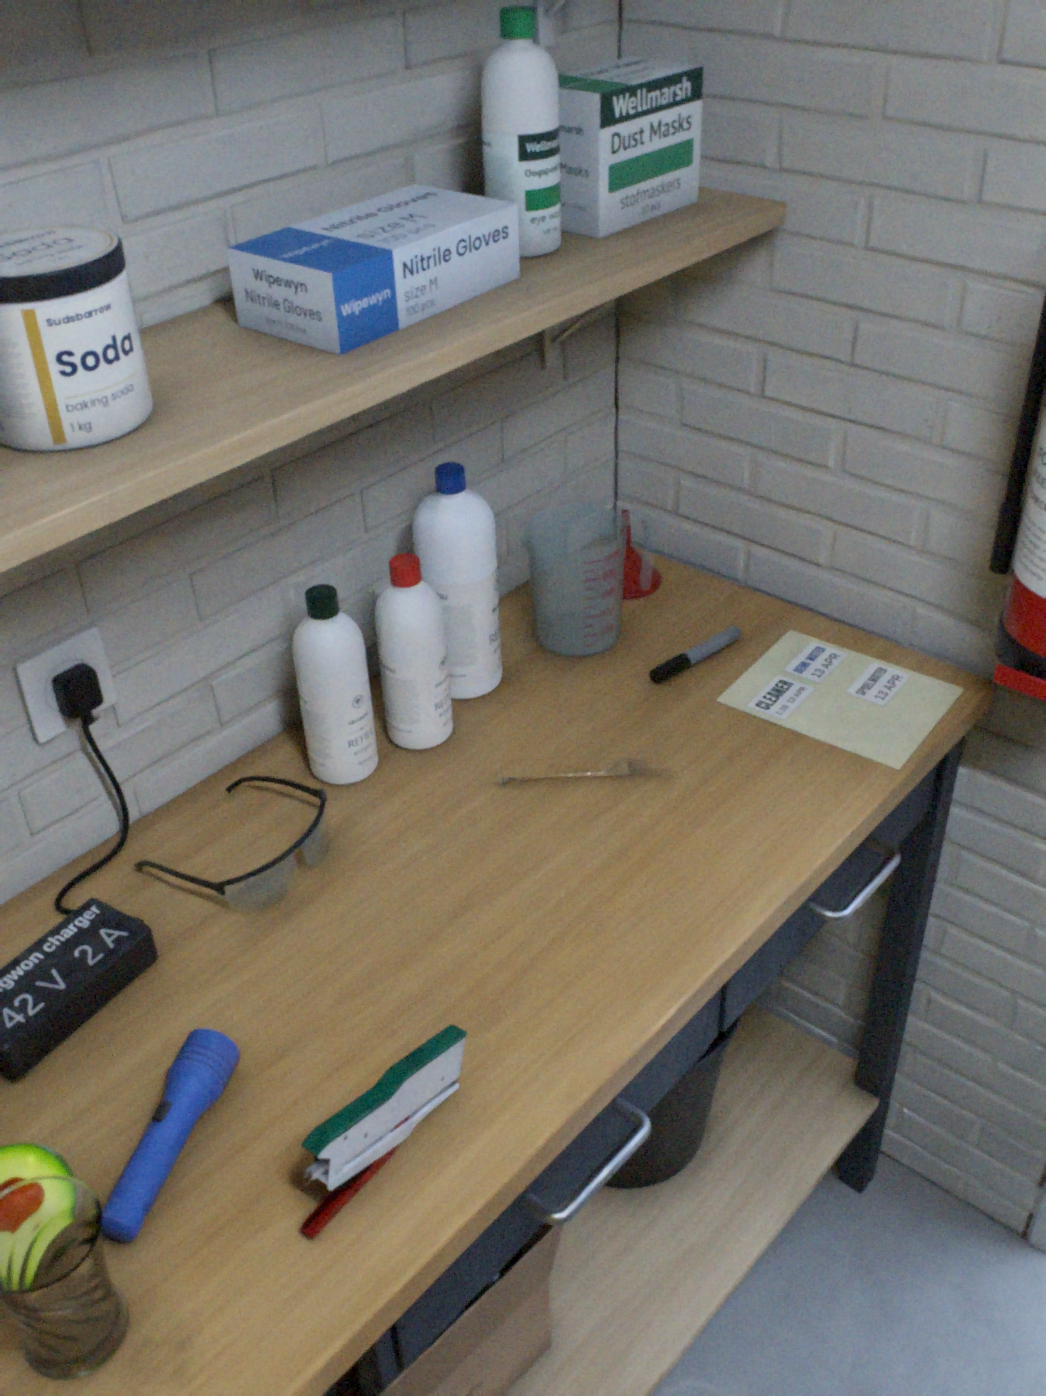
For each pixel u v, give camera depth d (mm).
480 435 1500
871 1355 1761
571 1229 1685
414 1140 997
